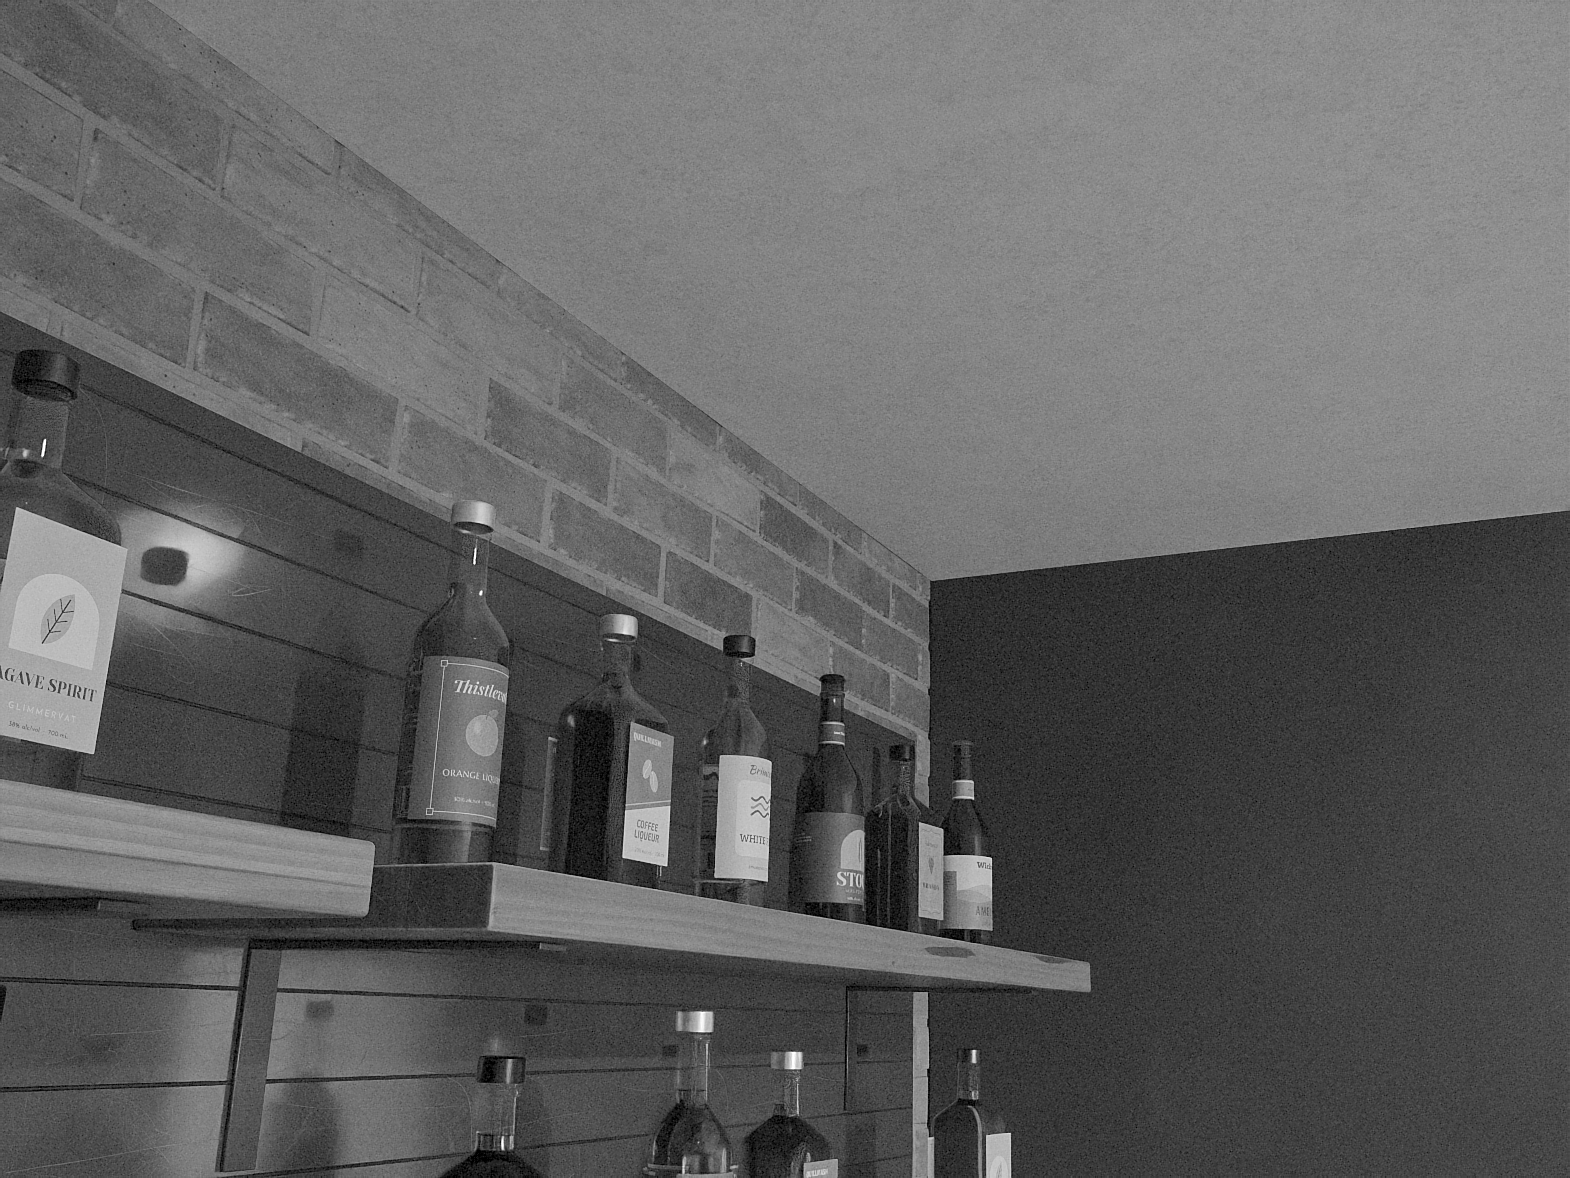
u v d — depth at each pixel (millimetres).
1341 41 1092
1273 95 1157
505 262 1451
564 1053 1401
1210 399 1718
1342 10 1059
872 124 1210
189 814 669
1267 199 1302
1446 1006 1949
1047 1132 2136
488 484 1401
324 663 1169
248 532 1111
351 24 1106
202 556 1069
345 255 1250
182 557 1053
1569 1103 1858
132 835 640
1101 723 2262
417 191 1330
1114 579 2314
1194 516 2111
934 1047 2245
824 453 1917
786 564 1969
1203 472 1944
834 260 1429
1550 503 2018
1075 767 2262
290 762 1126
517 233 1397
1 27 973
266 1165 1066
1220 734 2176
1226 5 1057
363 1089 1161
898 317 1541
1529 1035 1897
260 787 1097
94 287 1021
